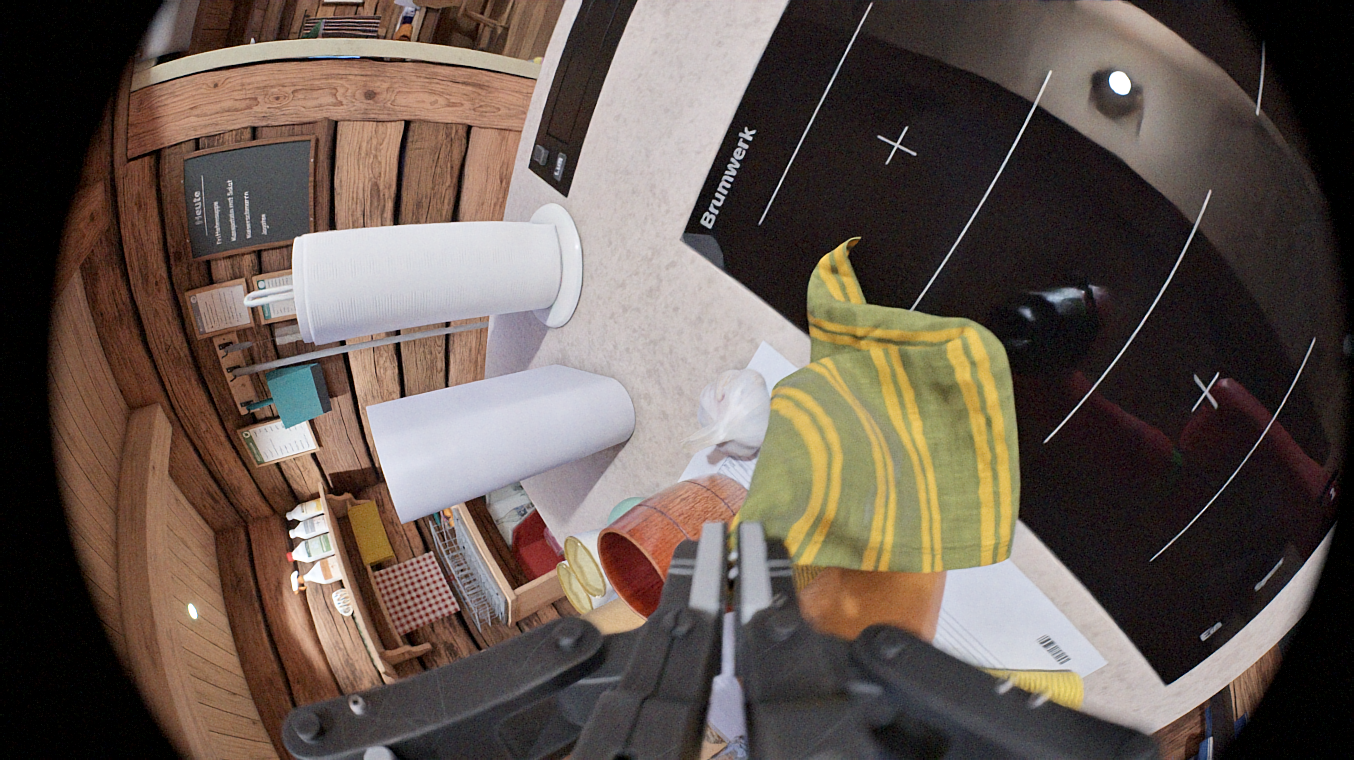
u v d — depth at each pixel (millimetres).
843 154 200
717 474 309
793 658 52
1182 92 60
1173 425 105
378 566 1324
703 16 232
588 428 335
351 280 240
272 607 825
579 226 380
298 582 928
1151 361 112
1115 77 87
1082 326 137
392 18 2116
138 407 393
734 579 92
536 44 1956
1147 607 107
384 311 274
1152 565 110
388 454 219
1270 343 53
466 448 257
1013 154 141
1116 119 96
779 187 232
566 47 346
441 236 298
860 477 141
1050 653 152
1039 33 106
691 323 305
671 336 322
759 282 257
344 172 758
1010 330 163
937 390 185
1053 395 152
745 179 246
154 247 330
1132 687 100
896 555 149
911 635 53
